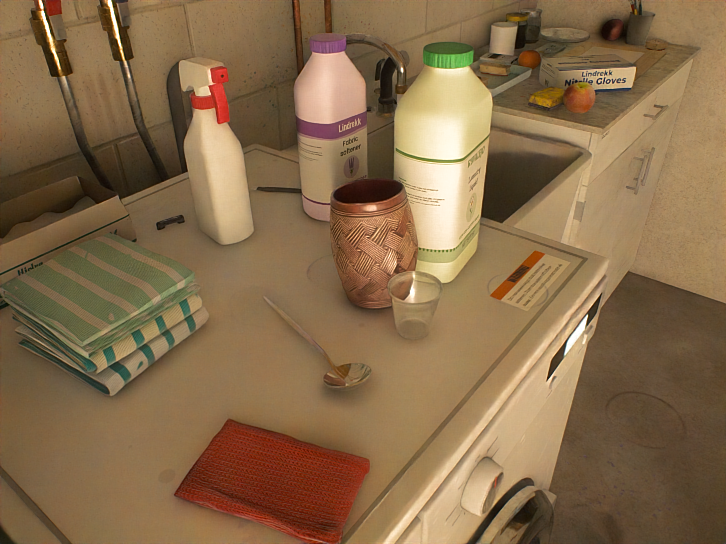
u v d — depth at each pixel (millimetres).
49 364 631
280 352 641
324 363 625
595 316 813
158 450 534
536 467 887
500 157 1488
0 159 915
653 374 1974
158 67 1074
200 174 778
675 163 2168
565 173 1255
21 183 952
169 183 993
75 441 544
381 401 579
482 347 642
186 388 598
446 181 658
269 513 471
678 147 2137
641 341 2112
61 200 846
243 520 476
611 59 1588
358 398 583
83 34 949
